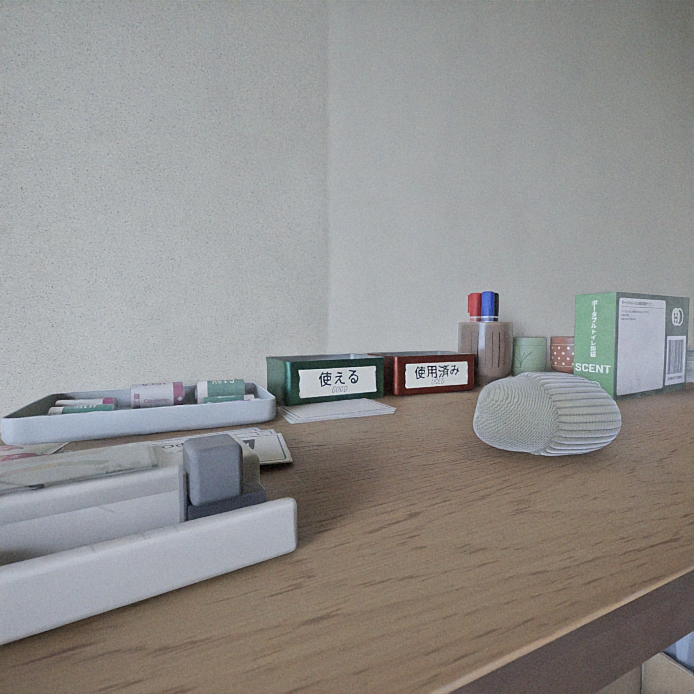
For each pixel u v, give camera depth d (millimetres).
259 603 130
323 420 391
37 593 114
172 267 547
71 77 489
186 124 547
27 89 471
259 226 596
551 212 866
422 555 157
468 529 178
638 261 1012
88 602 120
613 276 970
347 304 665
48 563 116
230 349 586
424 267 728
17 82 467
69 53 487
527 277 844
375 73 667
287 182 611
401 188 699
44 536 147
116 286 520
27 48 469
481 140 772
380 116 675
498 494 215
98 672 104
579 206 905
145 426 337
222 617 124
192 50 545
